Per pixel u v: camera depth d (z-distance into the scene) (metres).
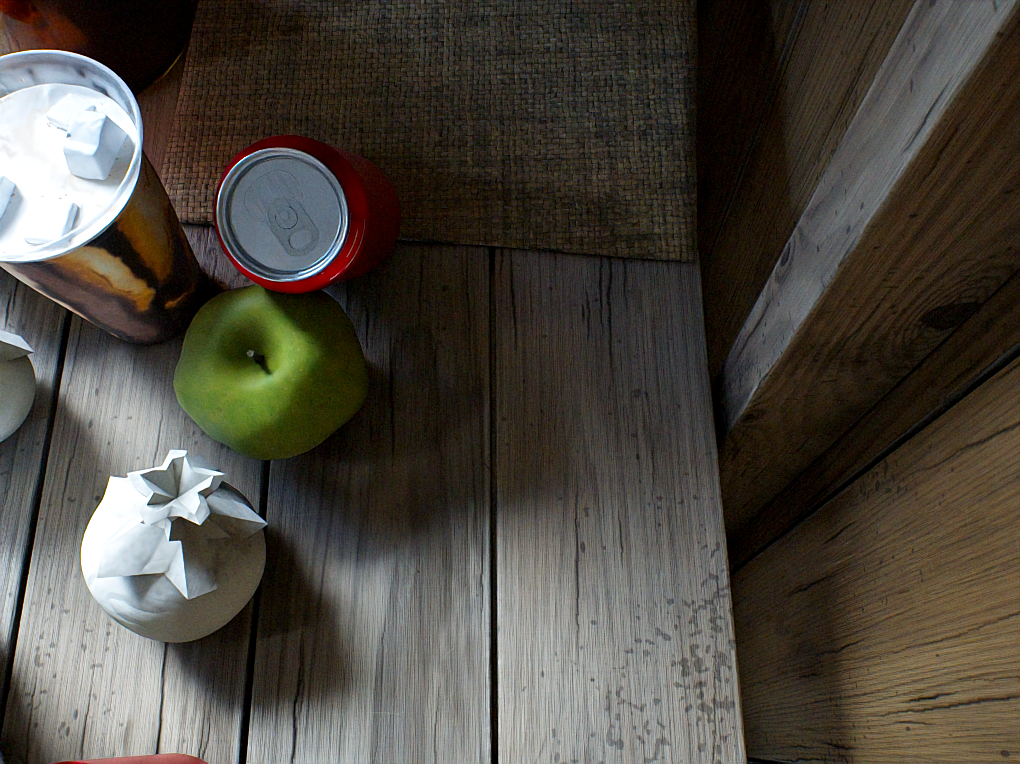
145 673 0.427
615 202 0.503
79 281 0.392
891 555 0.423
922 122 0.237
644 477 0.453
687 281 0.490
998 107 0.224
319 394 0.405
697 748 0.409
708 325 0.833
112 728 0.418
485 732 0.414
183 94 0.535
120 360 0.482
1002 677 0.325
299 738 0.415
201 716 0.419
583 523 0.446
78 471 0.461
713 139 0.796
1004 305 0.319
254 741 0.415
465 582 0.438
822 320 0.342
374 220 0.399
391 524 0.448
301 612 0.435
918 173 0.251
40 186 0.377
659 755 0.409
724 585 0.434
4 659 0.430
